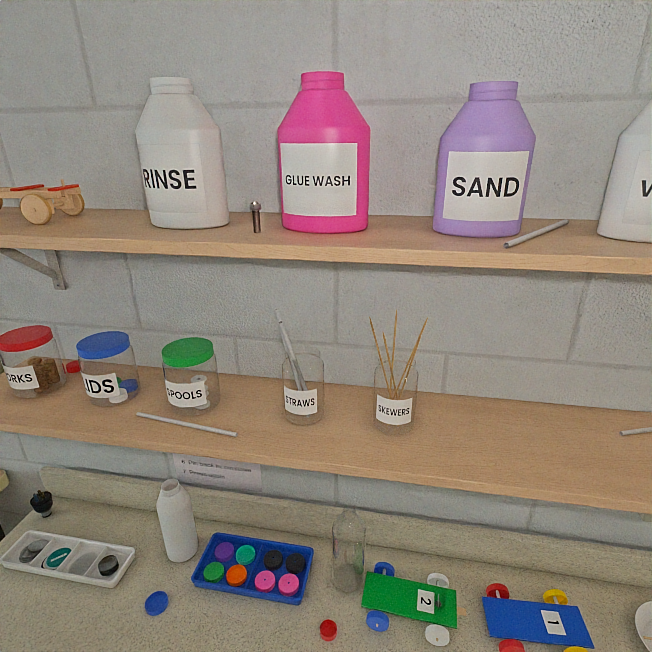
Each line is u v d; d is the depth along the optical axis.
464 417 0.725
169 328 0.852
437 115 0.619
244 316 0.810
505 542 0.863
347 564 0.895
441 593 0.807
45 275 0.857
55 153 0.750
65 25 0.663
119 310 0.857
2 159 0.774
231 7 0.613
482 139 0.484
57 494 1.067
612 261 0.447
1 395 0.800
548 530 0.878
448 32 0.577
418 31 0.583
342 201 0.540
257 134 0.675
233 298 0.799
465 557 0.899
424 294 0.728
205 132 0.550
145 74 0.670
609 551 0.828
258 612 0.807
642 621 0.777
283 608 0.814
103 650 0.750
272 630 0.778
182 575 0.876
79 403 0.774
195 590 0.847
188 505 0.872
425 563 0.896
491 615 0.772
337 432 0.692
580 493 0.571
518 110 0.482
